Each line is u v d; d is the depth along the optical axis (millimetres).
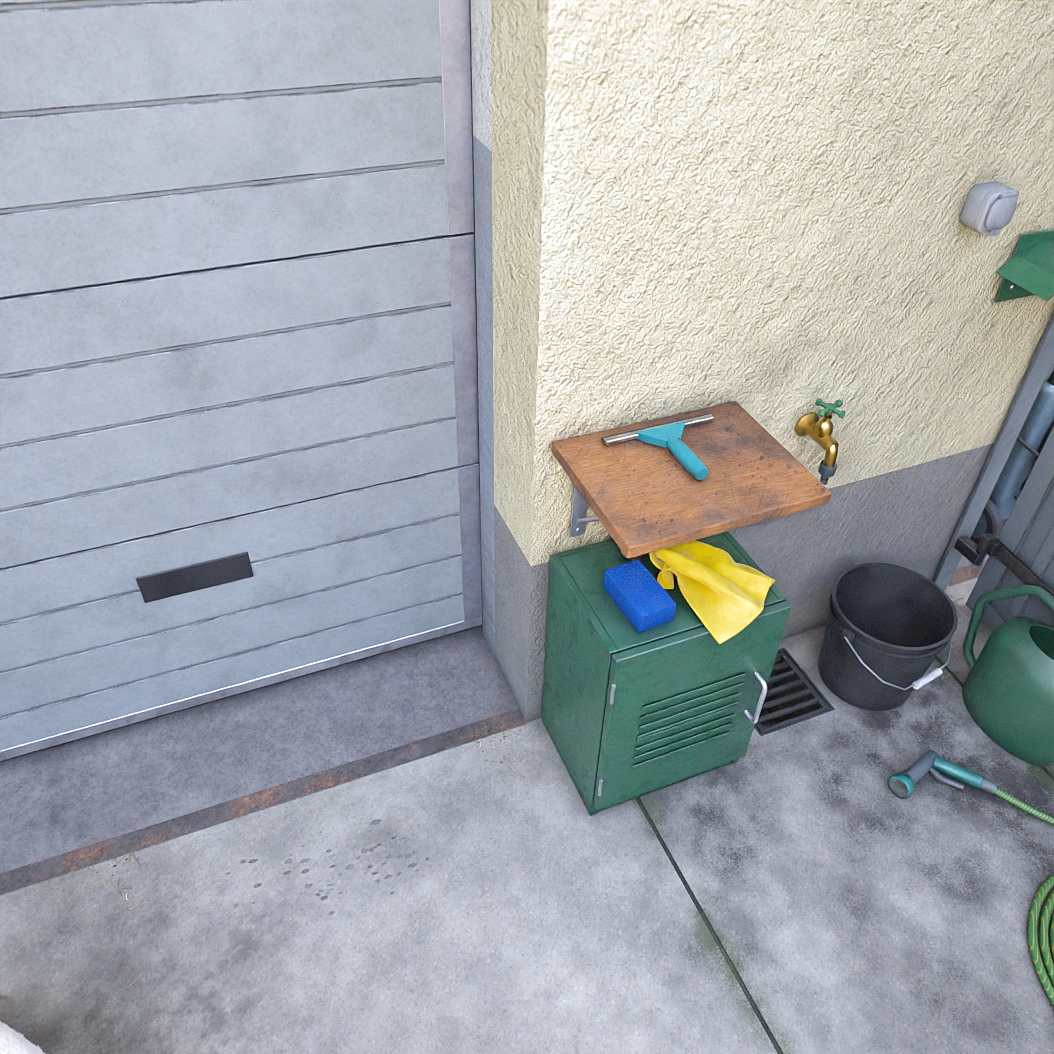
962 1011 1615
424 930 1701
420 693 2130
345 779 1945
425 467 1886
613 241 1354
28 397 1470
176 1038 1548
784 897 1769
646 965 1662
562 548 1747
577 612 1657
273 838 1837
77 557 1695
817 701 2149
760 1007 1611
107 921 1699
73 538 1666
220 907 1725
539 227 1300
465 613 2225
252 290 1504
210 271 1458
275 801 1900
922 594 2125
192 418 1608
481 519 2017
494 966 1654
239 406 1629
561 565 1709
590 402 1539
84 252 1366
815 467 1895
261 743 2011
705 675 1677
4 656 1771
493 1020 1583
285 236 1469
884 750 2040
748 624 1624
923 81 1392
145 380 1530
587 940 1695
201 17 1236
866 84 1356
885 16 1296
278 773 1953
